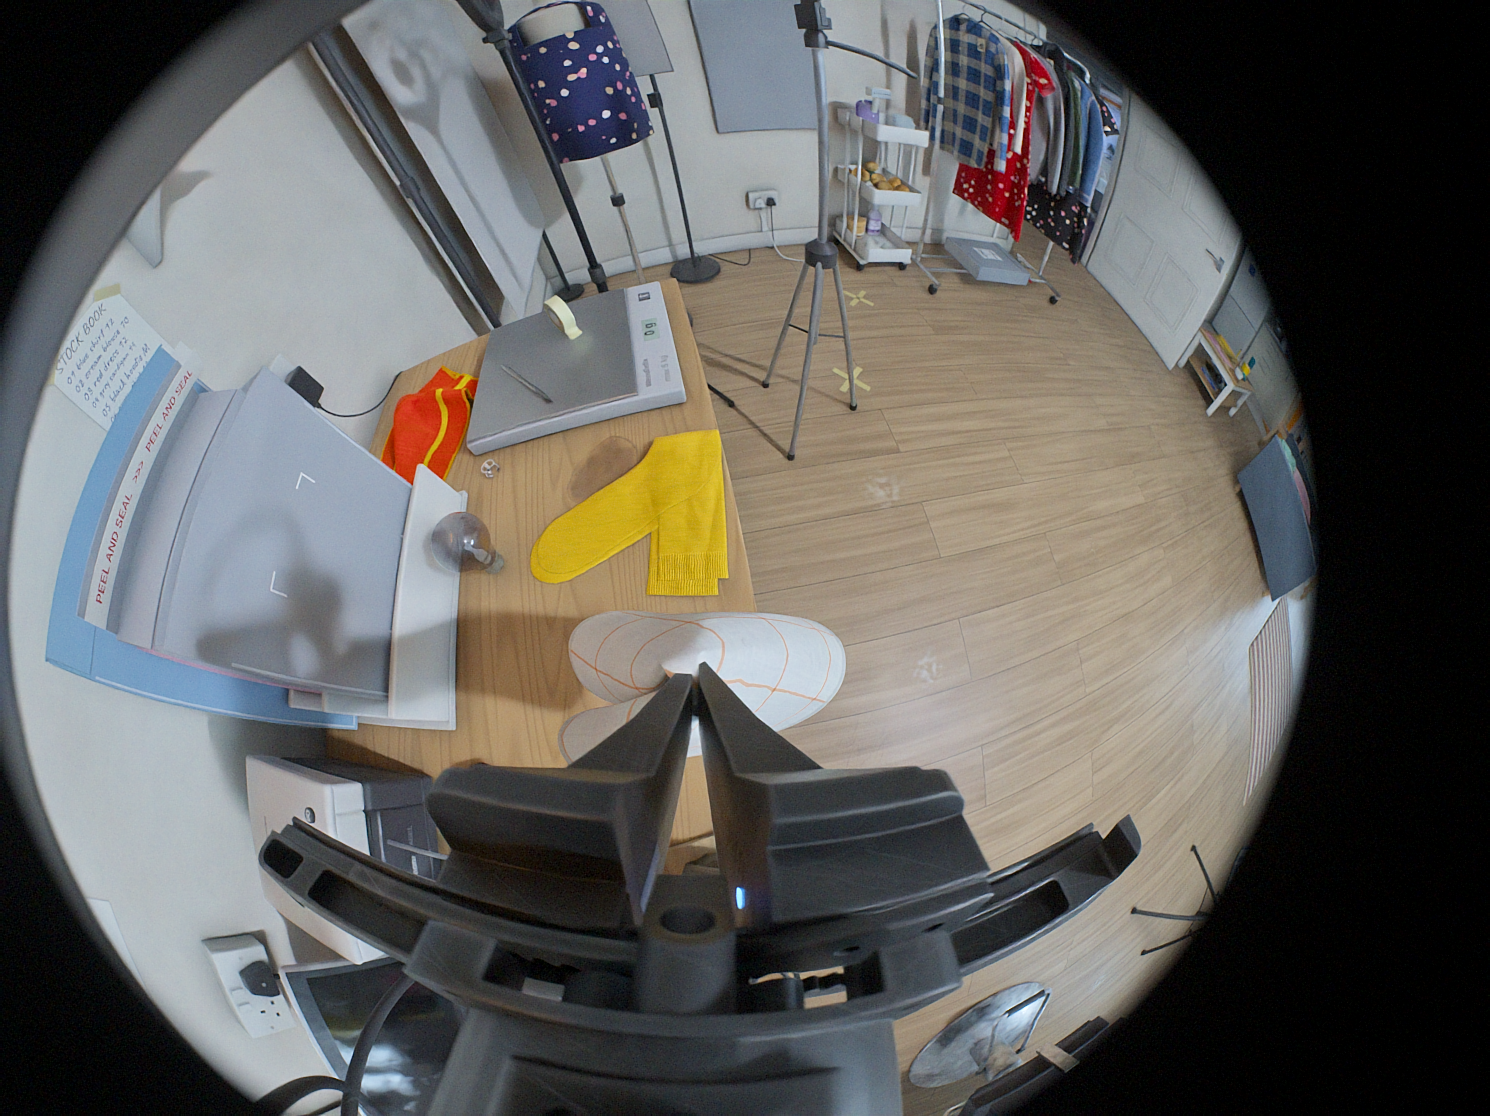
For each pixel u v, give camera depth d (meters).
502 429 0.494
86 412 0.115
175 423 0.184
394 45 0.295
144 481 0.153
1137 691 0.599
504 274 0.970
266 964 0.142
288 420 0.251
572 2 0.340
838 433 1.231
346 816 0.246
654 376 0.472
